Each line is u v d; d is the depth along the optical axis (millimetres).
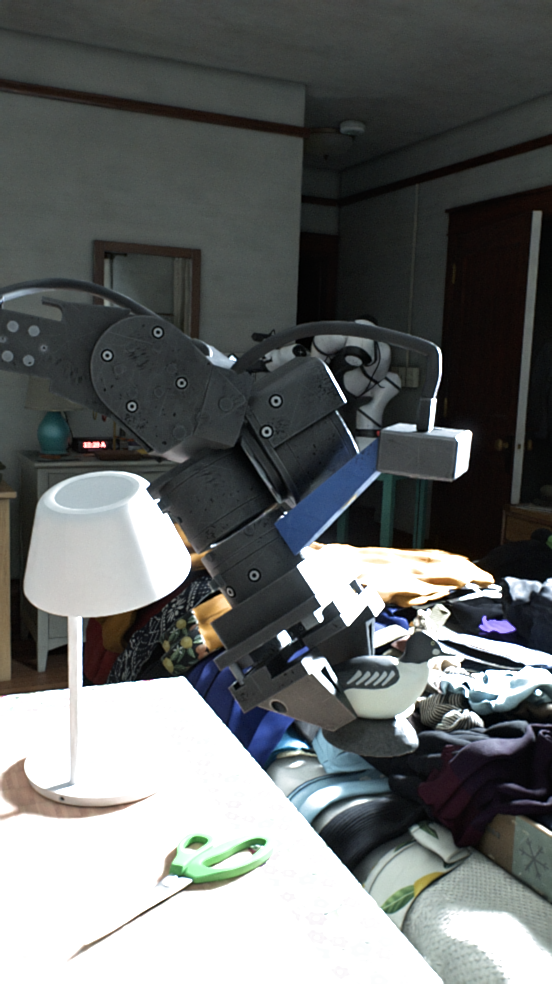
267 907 840
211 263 4175
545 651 1833
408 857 1202
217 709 1630
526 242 4095
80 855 916
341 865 920
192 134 4047
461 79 4075
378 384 3700
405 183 5347
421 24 3436
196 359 481
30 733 1204
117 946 777
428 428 465
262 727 1536
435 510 5154
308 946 786
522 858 1159
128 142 3934
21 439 3932
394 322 5531
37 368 477
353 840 1262
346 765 1447
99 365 469
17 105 3722
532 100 4344
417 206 5260
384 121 4827
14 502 3960
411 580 1829
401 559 1929
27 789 1050
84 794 1010
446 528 5048
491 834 1210
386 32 3532
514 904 1103
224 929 805
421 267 5247
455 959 1035
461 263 4864
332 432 510
